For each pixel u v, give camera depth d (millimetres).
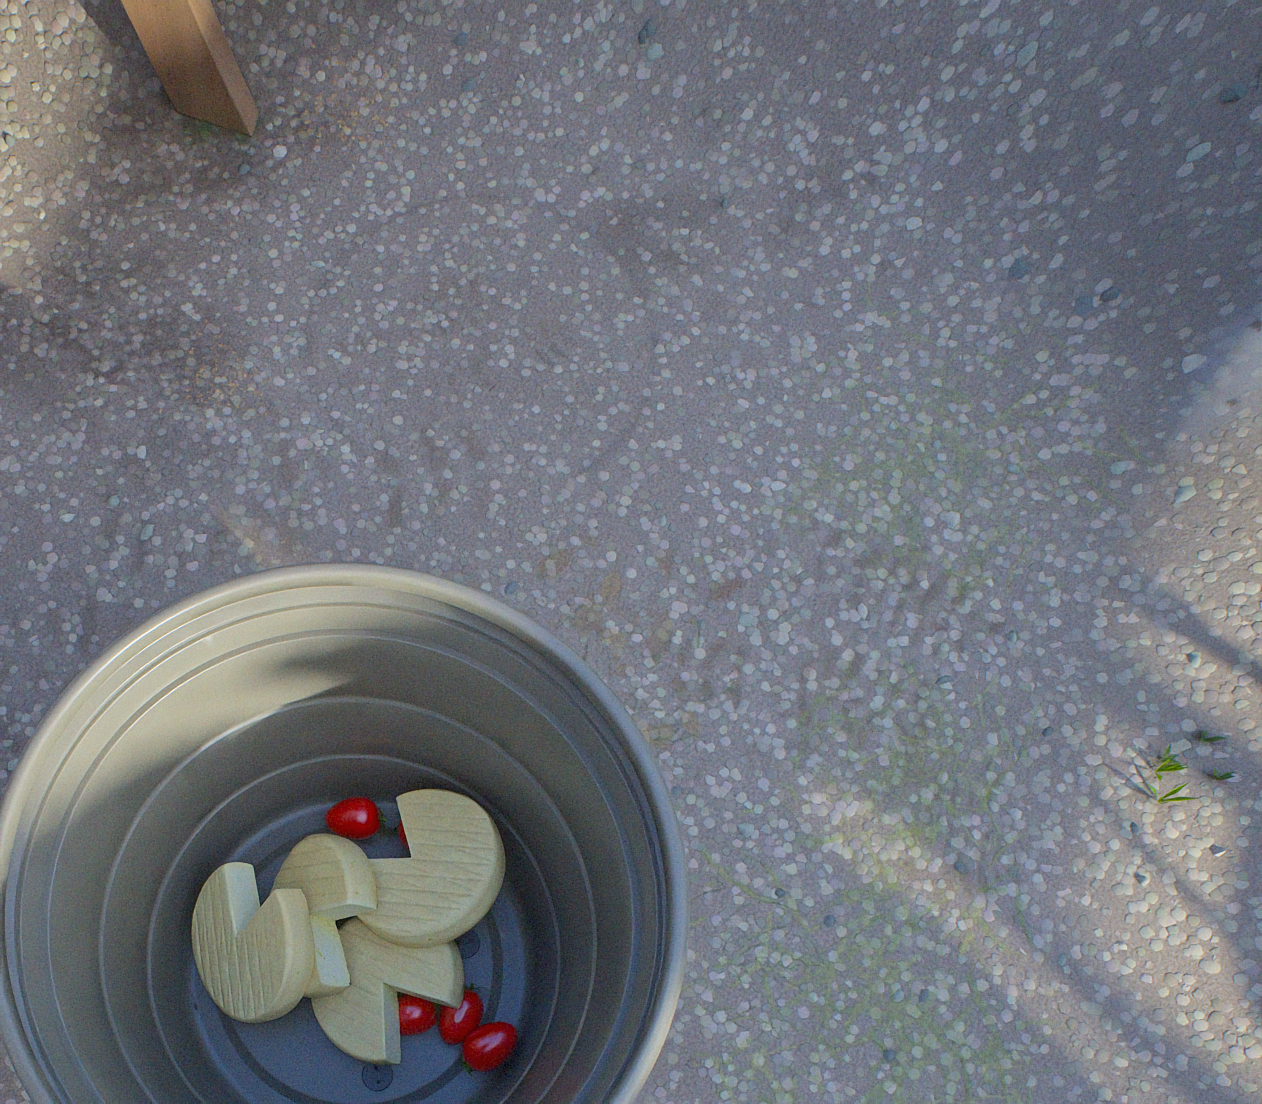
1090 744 1146
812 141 1289
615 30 1322
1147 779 1137
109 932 935
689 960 1114
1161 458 1203
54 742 760
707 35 1316
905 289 1252
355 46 1331
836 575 1189
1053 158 1268
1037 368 1228
